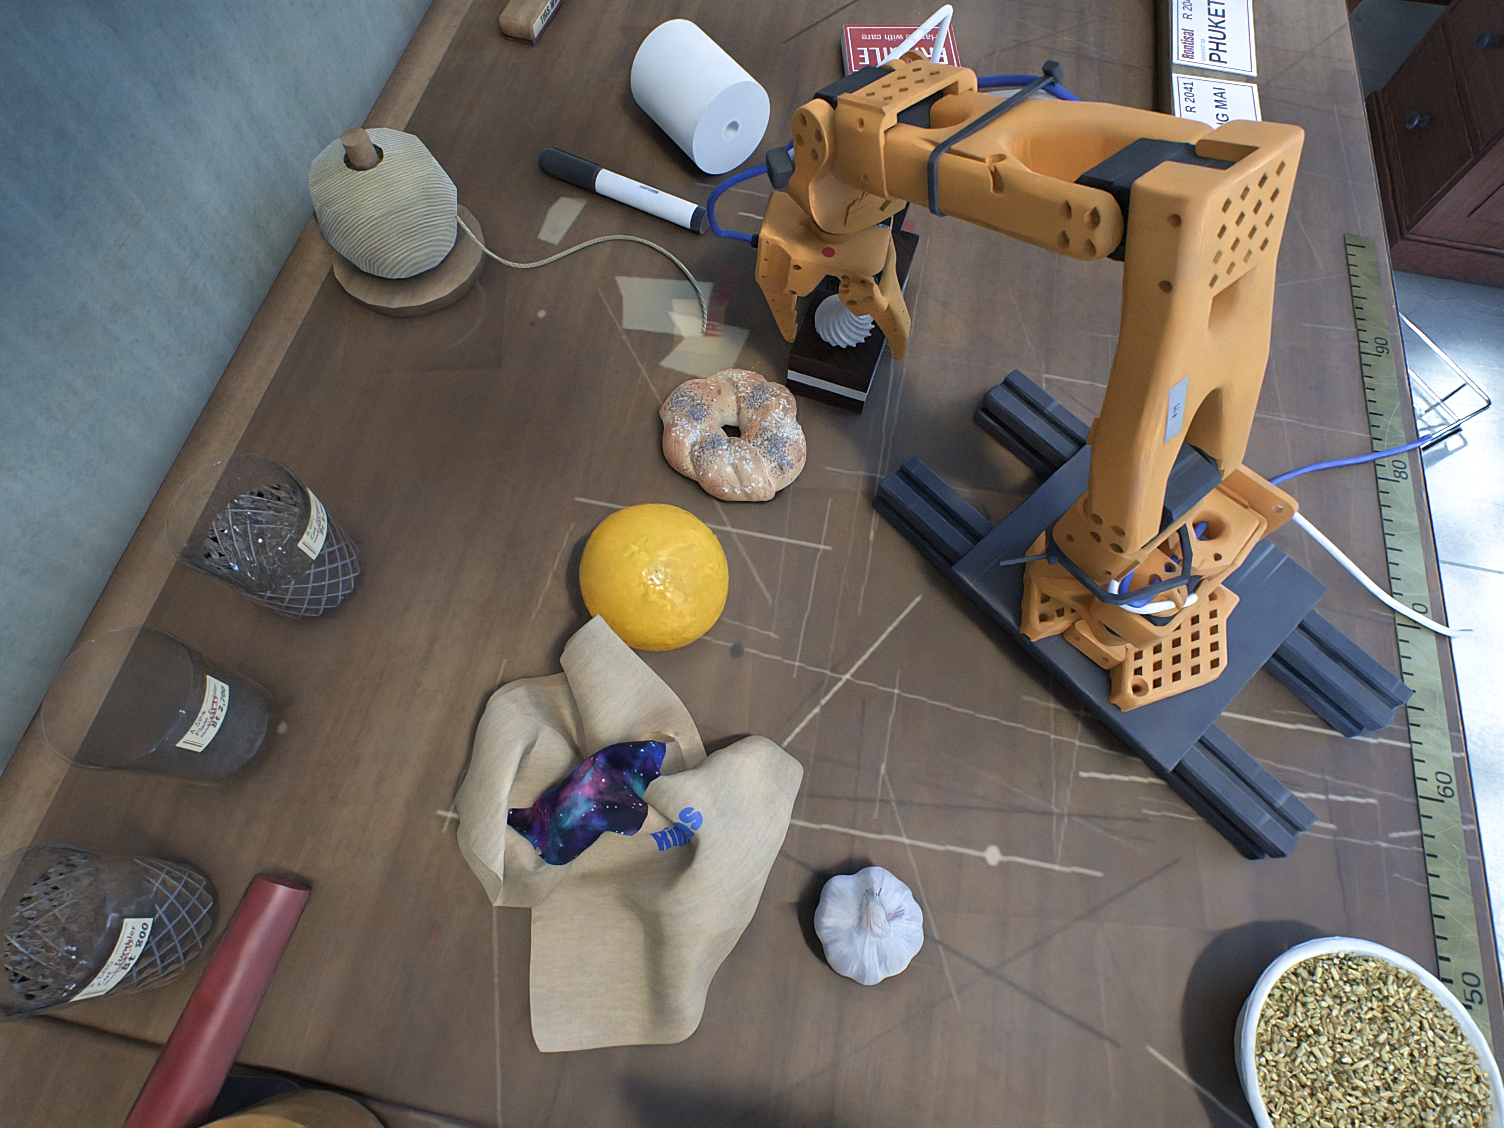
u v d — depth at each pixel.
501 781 0.356
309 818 0.413
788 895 0.402
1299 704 0.445
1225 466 0.315
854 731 0.435
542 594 0.464
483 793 0.357
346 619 0.456
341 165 0.480
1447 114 1.622
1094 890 0.406
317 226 0.573
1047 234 0.264
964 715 0.440
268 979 0.359
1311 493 0.499
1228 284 0.245
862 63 0.628
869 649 0.453
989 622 0.461
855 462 0.501
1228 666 0.415
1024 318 0.549
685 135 0.559
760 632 0.456
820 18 0.672
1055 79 0.295
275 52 0.511
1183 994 0.387
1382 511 0.493
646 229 0.576
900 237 0.521
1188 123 0.259
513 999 0.382
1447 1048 0.344
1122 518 0.299
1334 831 0.418
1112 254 0.258
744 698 0.441
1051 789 0.425
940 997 0.385
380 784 0.421
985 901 0.403
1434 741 0.437
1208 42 0.633
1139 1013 0.383
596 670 0.384
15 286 0.378
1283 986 0.361
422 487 0.490
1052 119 0.282
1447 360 1.440
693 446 0.476
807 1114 0.366
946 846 0.412
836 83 0.335
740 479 0.469
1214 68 0.621
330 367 0.524
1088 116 0.278
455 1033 0.376
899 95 0.305
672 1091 0.368
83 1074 0.367
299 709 0.436
